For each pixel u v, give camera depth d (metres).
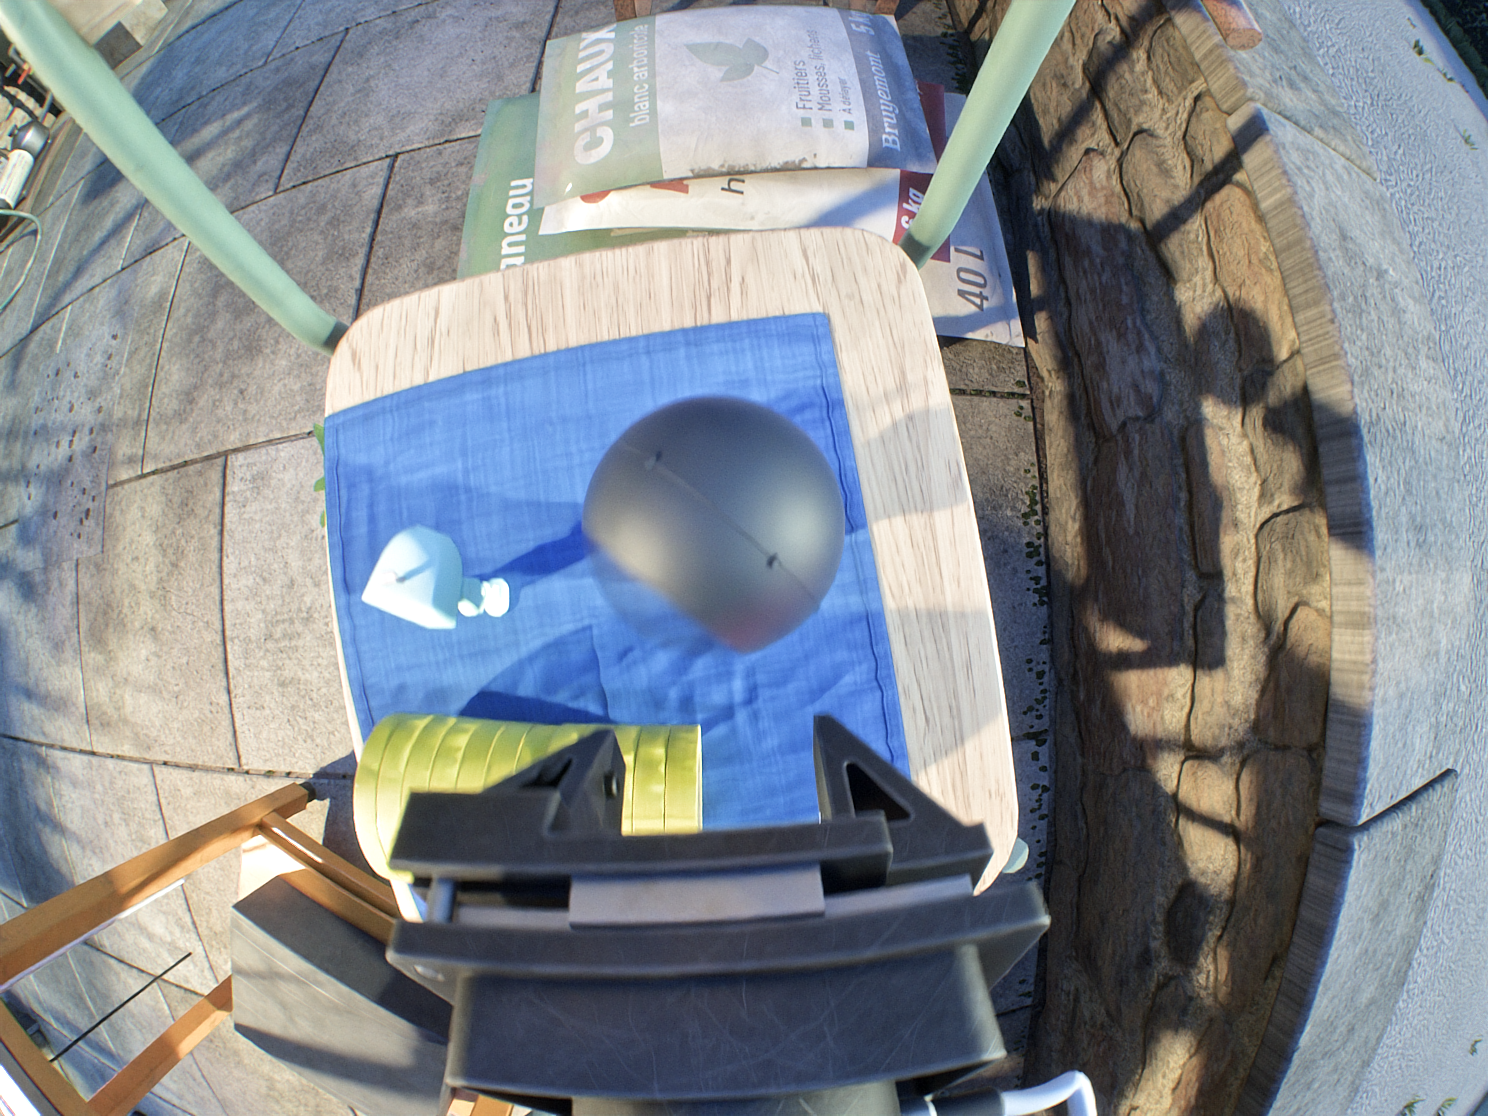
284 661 0.617
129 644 0.547
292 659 0.620
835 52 0.428
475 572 0.251
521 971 0.069
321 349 0.247
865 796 0.136
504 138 0.577
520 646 0.256
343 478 0.237
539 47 0.652
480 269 0.582
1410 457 0.319
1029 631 0.791
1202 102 0.373
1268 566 0.429
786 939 0.076
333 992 0.405
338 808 0.631
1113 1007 0.624
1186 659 0.554
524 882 0.090
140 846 0.540
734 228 0.557
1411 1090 1.290
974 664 0.293
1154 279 0.530
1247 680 0.467
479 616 0.252
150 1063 0.231
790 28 0.415
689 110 0.417
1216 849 0.497
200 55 0.463
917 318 0.287
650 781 0.201
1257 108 0.299
